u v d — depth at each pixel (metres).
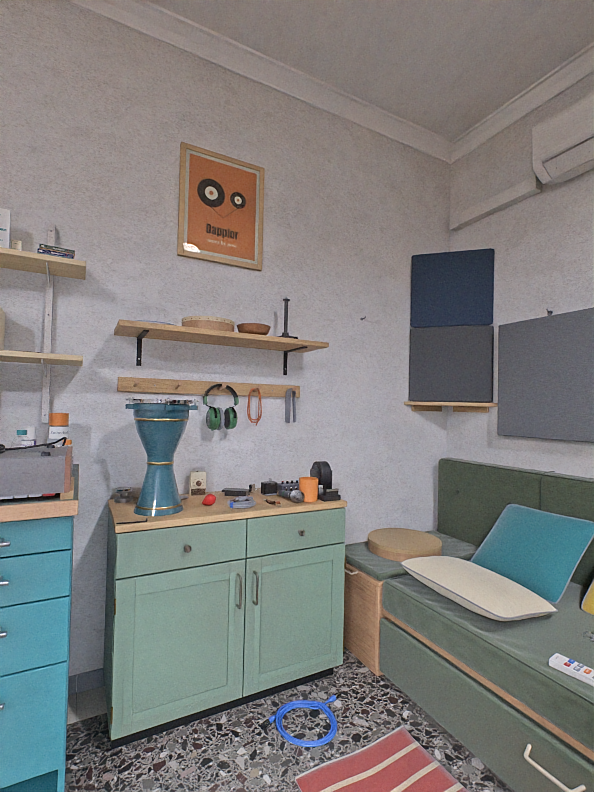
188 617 1.408
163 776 1.246
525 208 2.153
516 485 2.002
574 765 1.045
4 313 1.454
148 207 1.744
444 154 2.552
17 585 0.960
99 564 1.645
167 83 1.786
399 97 2.163
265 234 1.999
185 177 1.797
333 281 2.183
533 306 2.099
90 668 1.626
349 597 1.925
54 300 1.579
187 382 1.796
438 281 2.381
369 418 2.288
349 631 1.917
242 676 1.490
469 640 1.341
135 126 1.722
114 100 1.685
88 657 1.623
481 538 2.166
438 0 1.647
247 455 1.946
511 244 2.218
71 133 1.611
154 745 1.359
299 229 2.088
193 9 1.707
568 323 1.893
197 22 1.765
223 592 1.467
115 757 1.310
